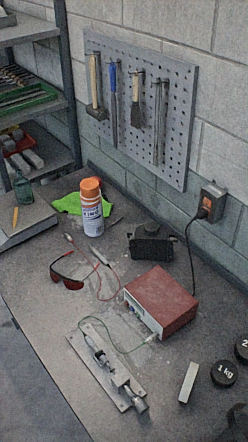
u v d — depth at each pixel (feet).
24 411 5.537
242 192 3.409
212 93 3.173
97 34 4.105
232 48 2.776
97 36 4.123
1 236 4.536
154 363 3.413
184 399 2.931
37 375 6.022
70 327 3.733
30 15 5.380
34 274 4.284
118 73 4.116
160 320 3.438
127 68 3.935
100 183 5.363
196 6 2.864
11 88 5.844
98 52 4.248
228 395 3.141
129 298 3.745
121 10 3.662
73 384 3.257
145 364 3.407
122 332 3.683
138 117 3.992
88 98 4.957
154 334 3.507
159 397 3.152
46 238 4.746
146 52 3.558
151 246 4.243
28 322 3.777
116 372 3.303
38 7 5.111
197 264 4.366
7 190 5.536
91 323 3.770
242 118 3.021
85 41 4.380
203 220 4.114
